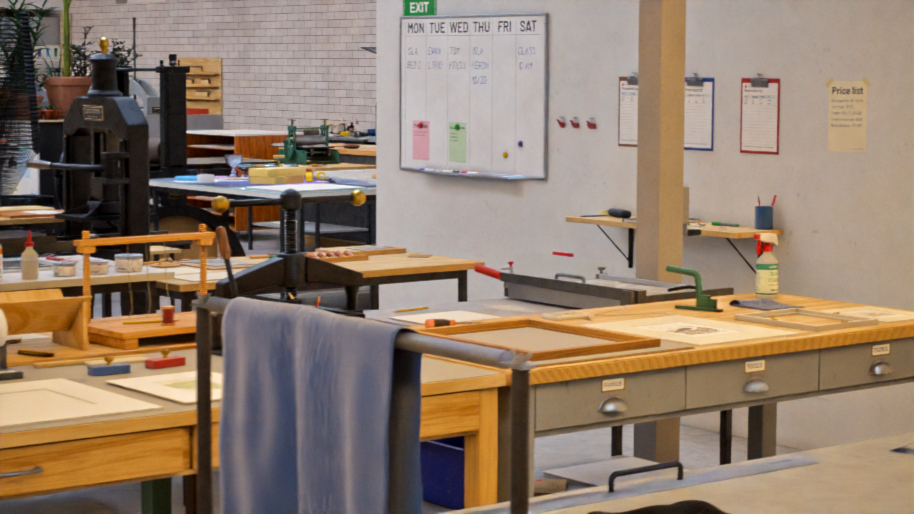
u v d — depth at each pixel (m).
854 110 8.282
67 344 5.382
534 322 5.745
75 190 9.770
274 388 2.994
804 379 5.671
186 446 4.435
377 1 10.928
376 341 2.782
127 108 9.350
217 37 23.808
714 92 8.922
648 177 7.203
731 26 8.815
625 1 9.350
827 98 8.396
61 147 15.890
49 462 4.210
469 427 4.906
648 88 7.177
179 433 4.400
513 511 2.572
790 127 8.572
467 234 10.410
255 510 3.047
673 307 6.288
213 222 14.913
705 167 8.994
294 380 2.975
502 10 10.076
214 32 23.857
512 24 10.000
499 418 5.062
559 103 9.768
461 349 2.641
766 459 4.066
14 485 4.165
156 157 14.719
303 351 2.916
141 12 25.243
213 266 7.909
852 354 5.790
